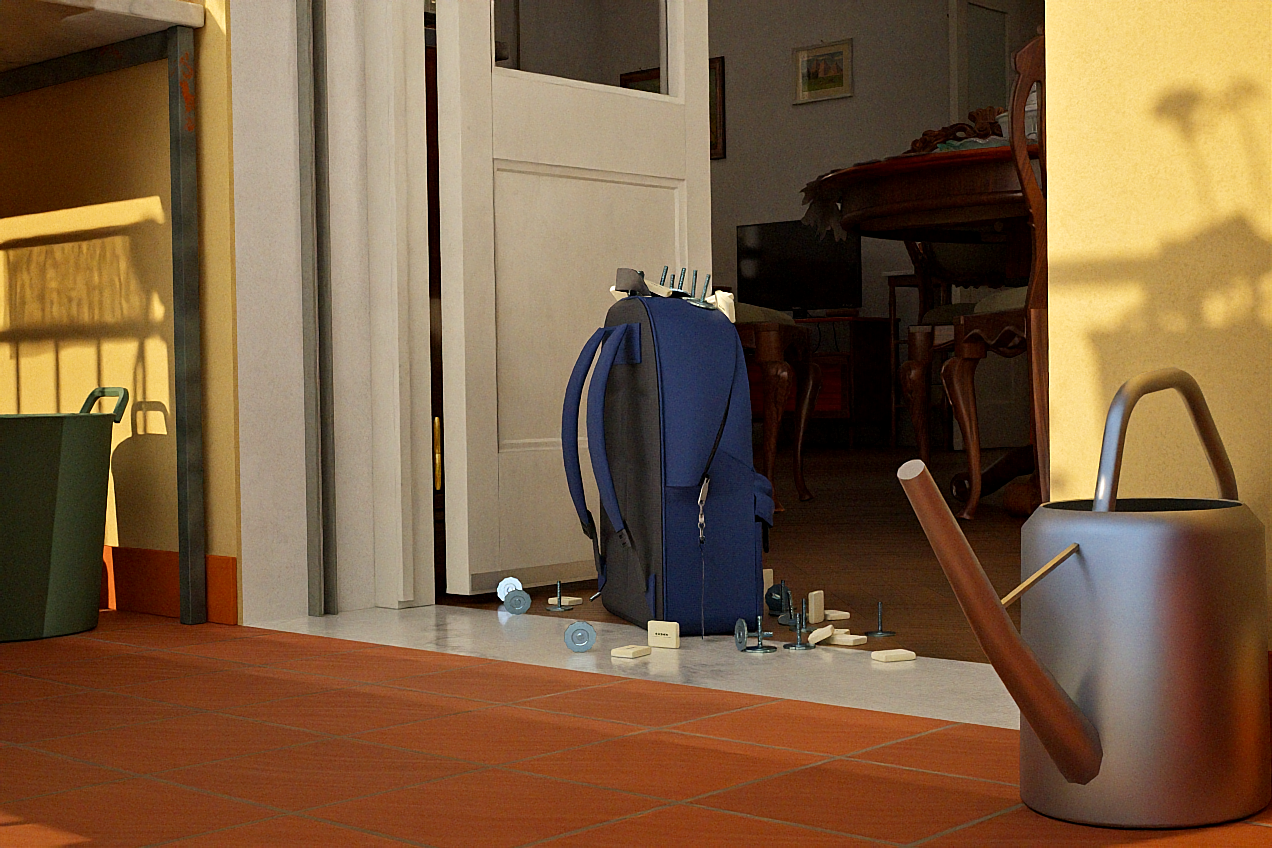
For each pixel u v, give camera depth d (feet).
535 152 8.532
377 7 8.124
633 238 9.070
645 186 9.167
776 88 29.143
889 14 27.625
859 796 4.339
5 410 8.994
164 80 7.959
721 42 29.895
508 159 8.402
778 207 29.184
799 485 15.135
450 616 7.870
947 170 12.246
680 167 9.318
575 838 3.980
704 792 4.407
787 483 17.783
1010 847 3.845
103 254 8.338
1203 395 4.456
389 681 6.151
